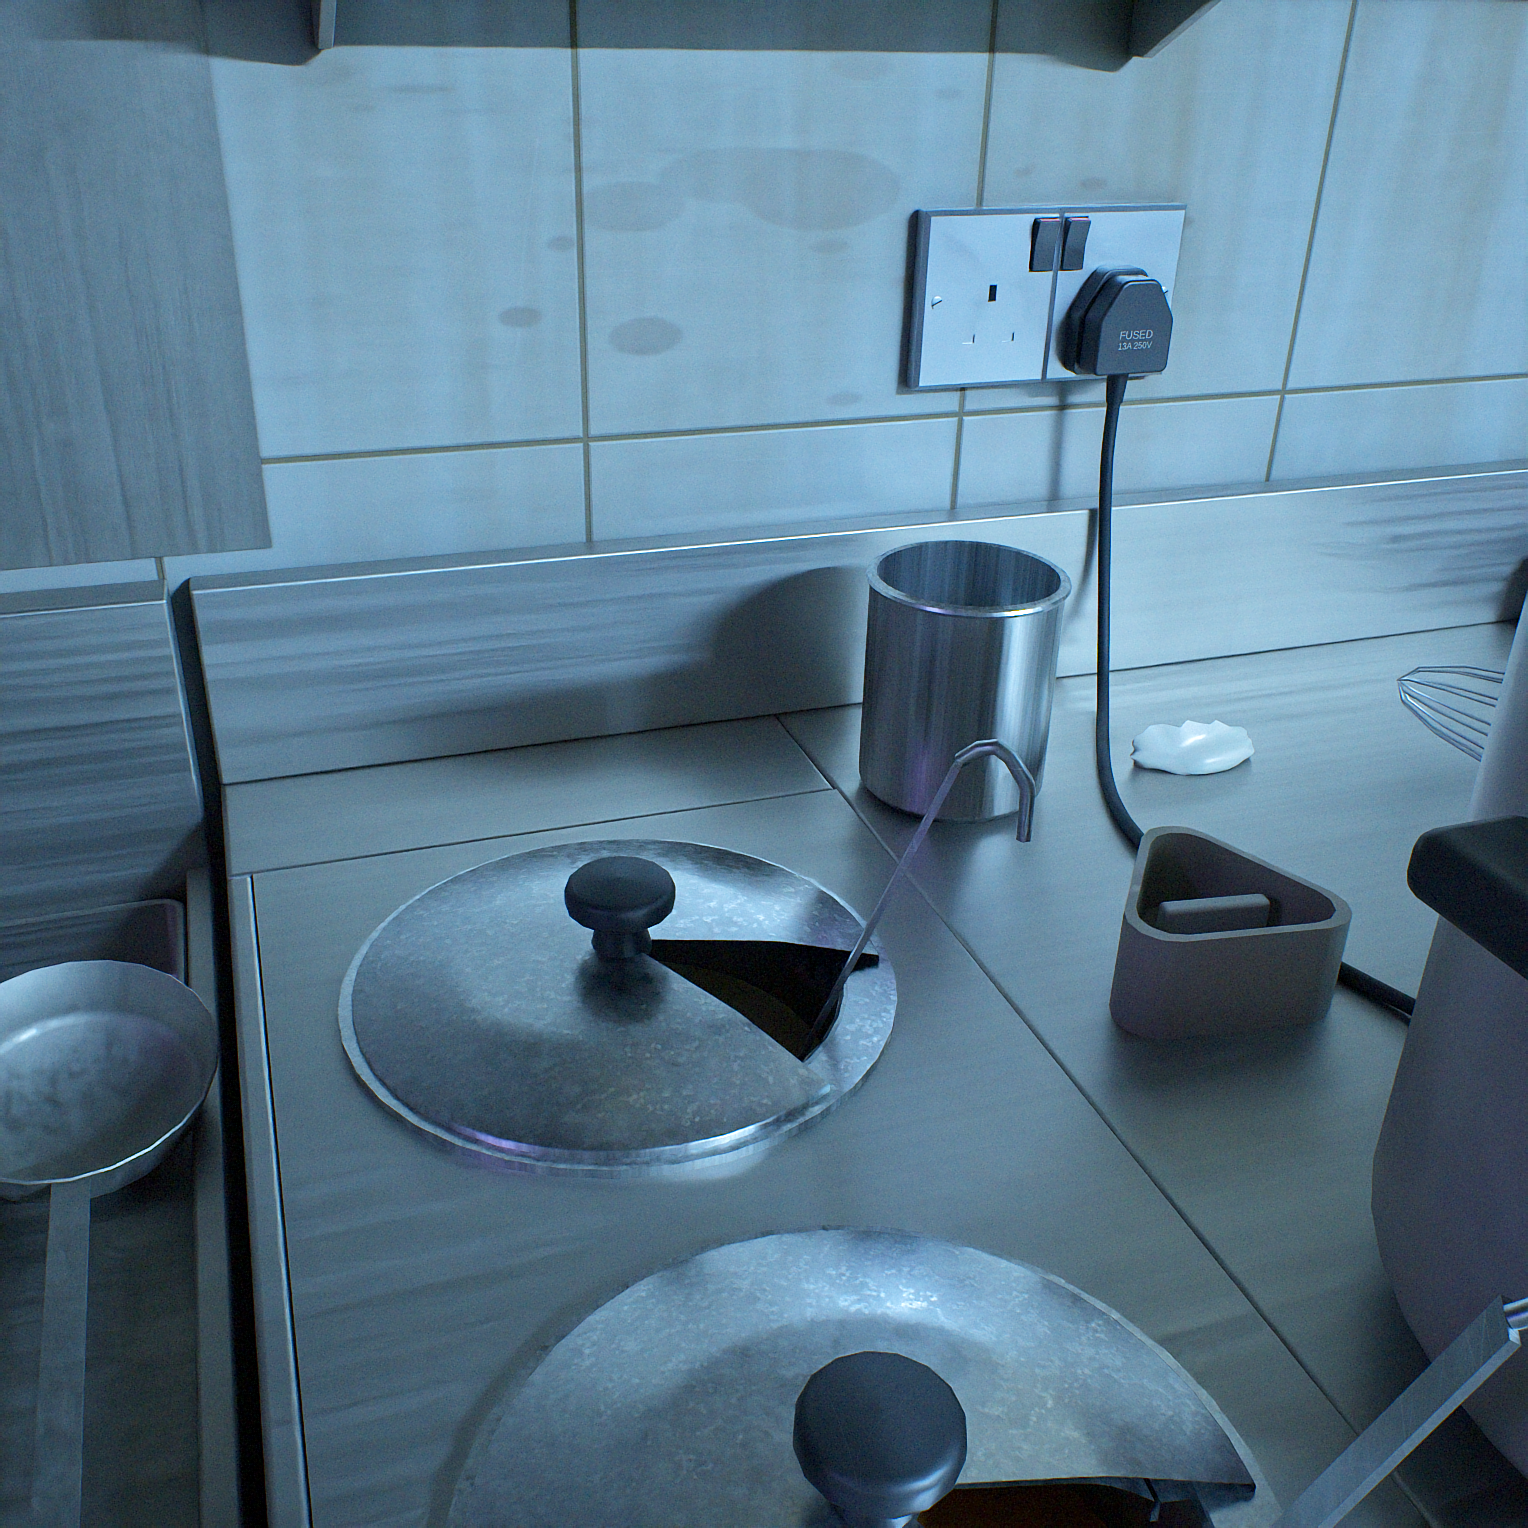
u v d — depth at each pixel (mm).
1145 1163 512
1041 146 745
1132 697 845
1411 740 806
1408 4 776
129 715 691
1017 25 715
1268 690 858
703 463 760
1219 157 779
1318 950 567
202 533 693
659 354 728
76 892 720
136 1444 463
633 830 701
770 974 665
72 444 659
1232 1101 541
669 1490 377
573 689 767
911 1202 493
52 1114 581
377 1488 396
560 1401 409
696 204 703
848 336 756
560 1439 397
